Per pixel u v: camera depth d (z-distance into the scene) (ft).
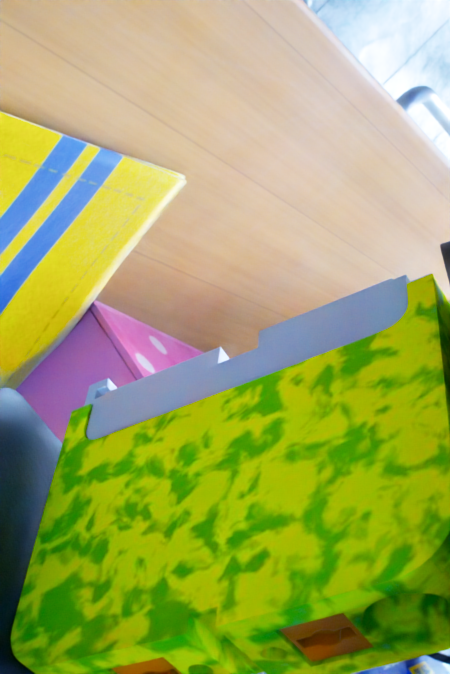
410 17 6.152
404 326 0.270
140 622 0.243
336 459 0.248
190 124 1.031
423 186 1.427
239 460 0.268
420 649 0.229
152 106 0.977
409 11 6.098
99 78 0.906
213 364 0.310
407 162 1.348
